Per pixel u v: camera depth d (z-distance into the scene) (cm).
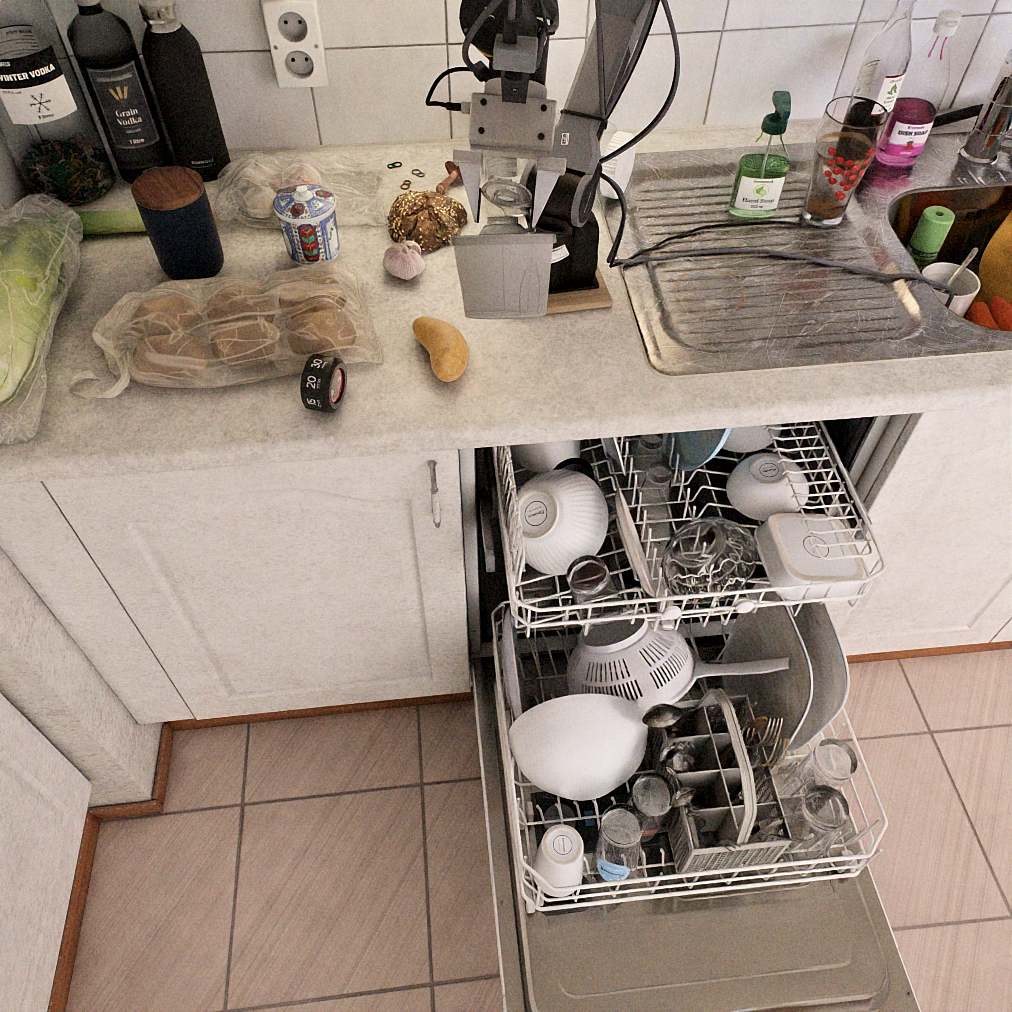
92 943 151.4
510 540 117.7
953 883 158.6
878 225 127.6
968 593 153.8
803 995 125.7
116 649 137.8
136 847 161.0
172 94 122.4
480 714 154.1
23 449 100.2
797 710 128.8
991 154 136.3
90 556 118.8
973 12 135.0
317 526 118.3
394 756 171.6
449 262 122.2
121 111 123.1
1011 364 110.3
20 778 128.6
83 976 148.4
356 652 146.4
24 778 129.9
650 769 145.5
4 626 114.6
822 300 118.8
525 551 118.7
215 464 102.1
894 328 115.4
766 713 138.9
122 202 129.8
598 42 96.6
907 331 115.0
